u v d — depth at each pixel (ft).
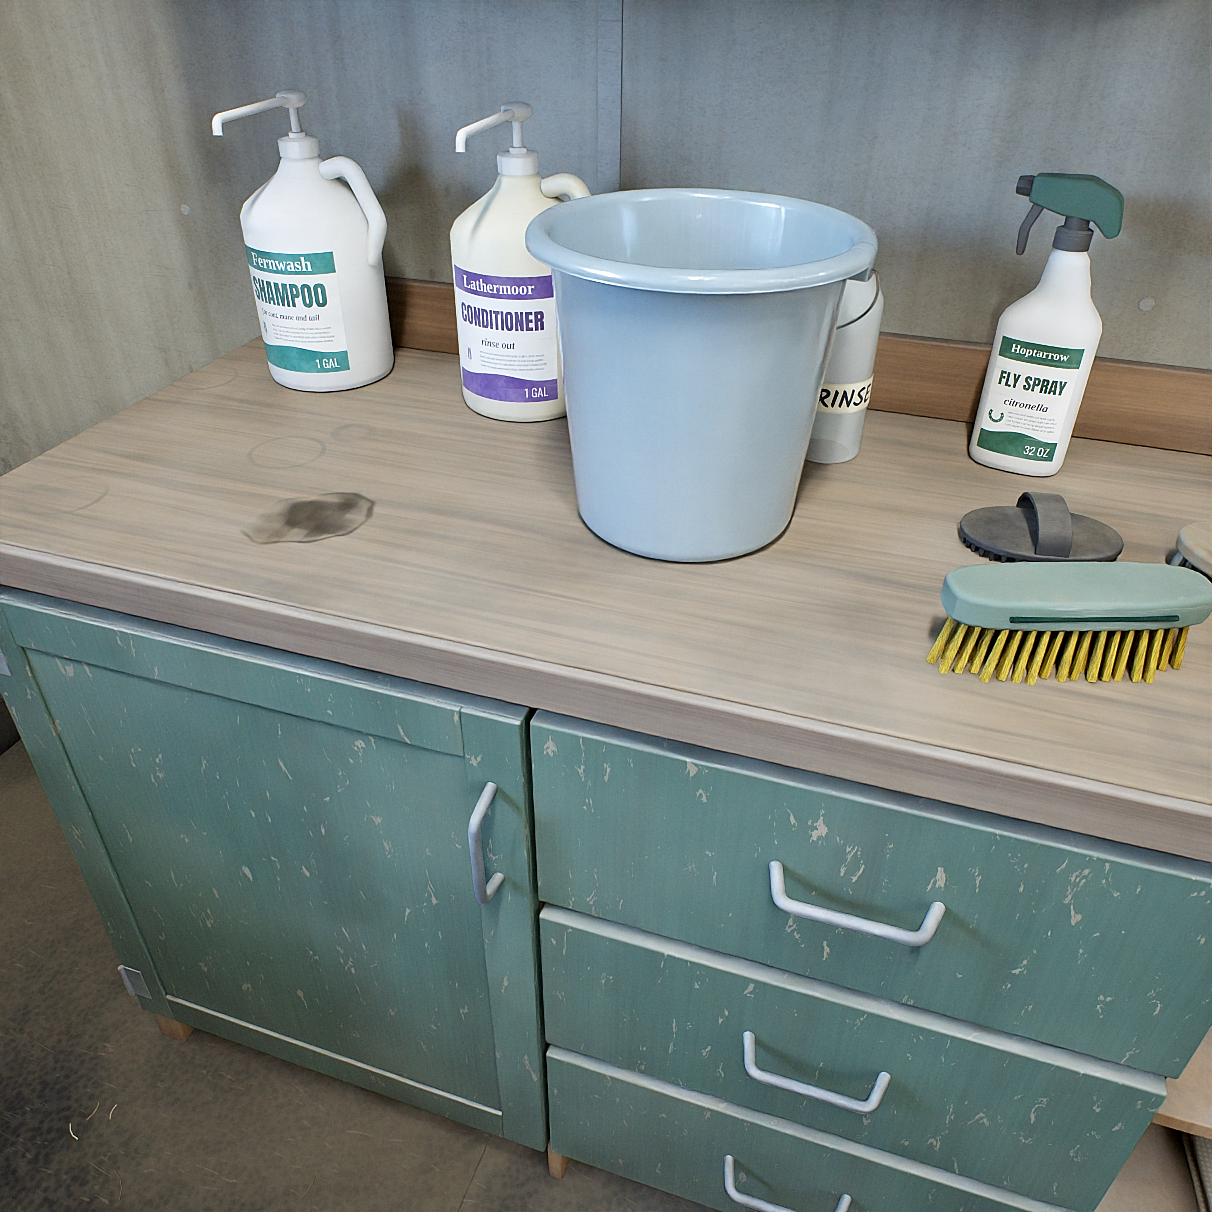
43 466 3.401
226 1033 4.343
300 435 3.618
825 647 2.572
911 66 3.238
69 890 5.516
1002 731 2.306
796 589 2.796
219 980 4.125
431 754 2.878
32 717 3.441
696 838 2.699
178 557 2.916
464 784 2.904
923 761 2.265
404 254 4.201
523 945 3.224
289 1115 4.480
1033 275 3.460
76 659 3.165
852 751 2.317
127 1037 4.787
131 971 4.302
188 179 4.340
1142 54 3.023
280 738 3.073
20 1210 4.131
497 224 3.359
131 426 3.676
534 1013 3.429
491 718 2.685
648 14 3.405
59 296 4.939
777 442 2.692
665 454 2.649
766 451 2.688
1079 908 2.396
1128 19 2.988
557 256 2.429
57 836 5.842
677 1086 3.483
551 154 3.773
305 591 2.771
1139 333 3.451
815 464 3.449
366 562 2.899
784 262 2.978
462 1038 3.727
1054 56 3.098
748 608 2.717
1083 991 2.543
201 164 4.279
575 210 2.850
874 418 3.778
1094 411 3.573
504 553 2.946
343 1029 4.002
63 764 3.546
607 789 2.707
